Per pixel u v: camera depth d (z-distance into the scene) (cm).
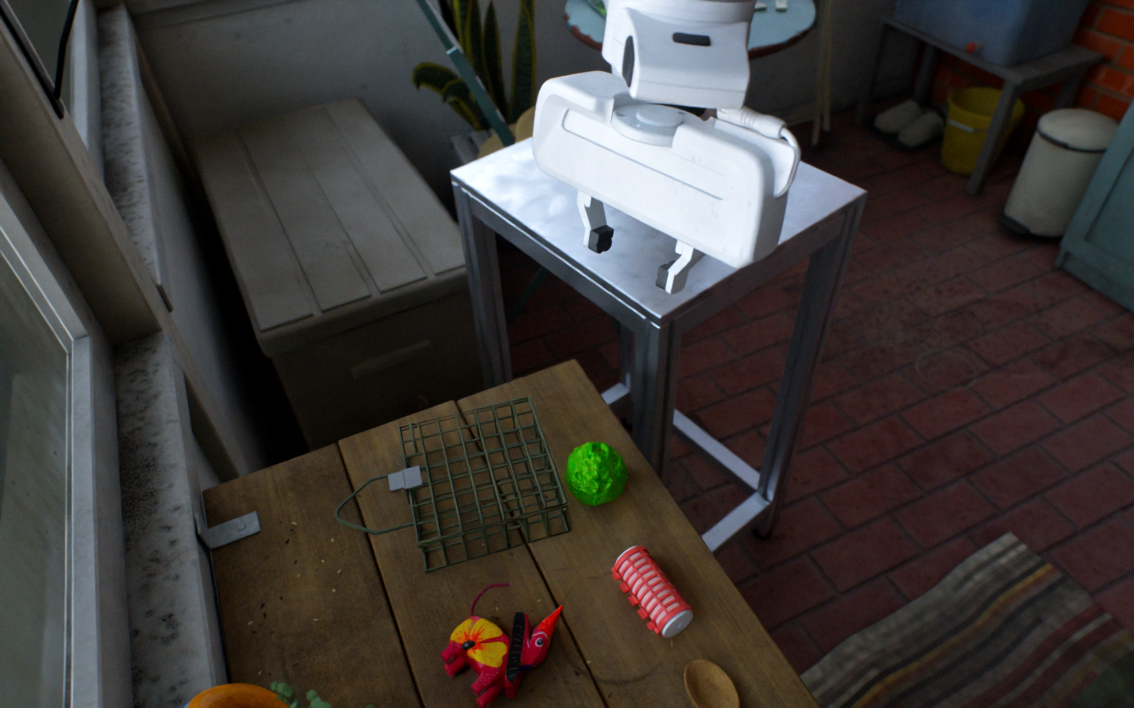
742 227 47.1
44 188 72.2
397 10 201.2
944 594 148.1
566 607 63.5
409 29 205.6
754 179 45.5
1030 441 175.0
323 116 192.7
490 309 127.2
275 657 61.4
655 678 59.1
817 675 137.7
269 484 73.9
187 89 191.3
